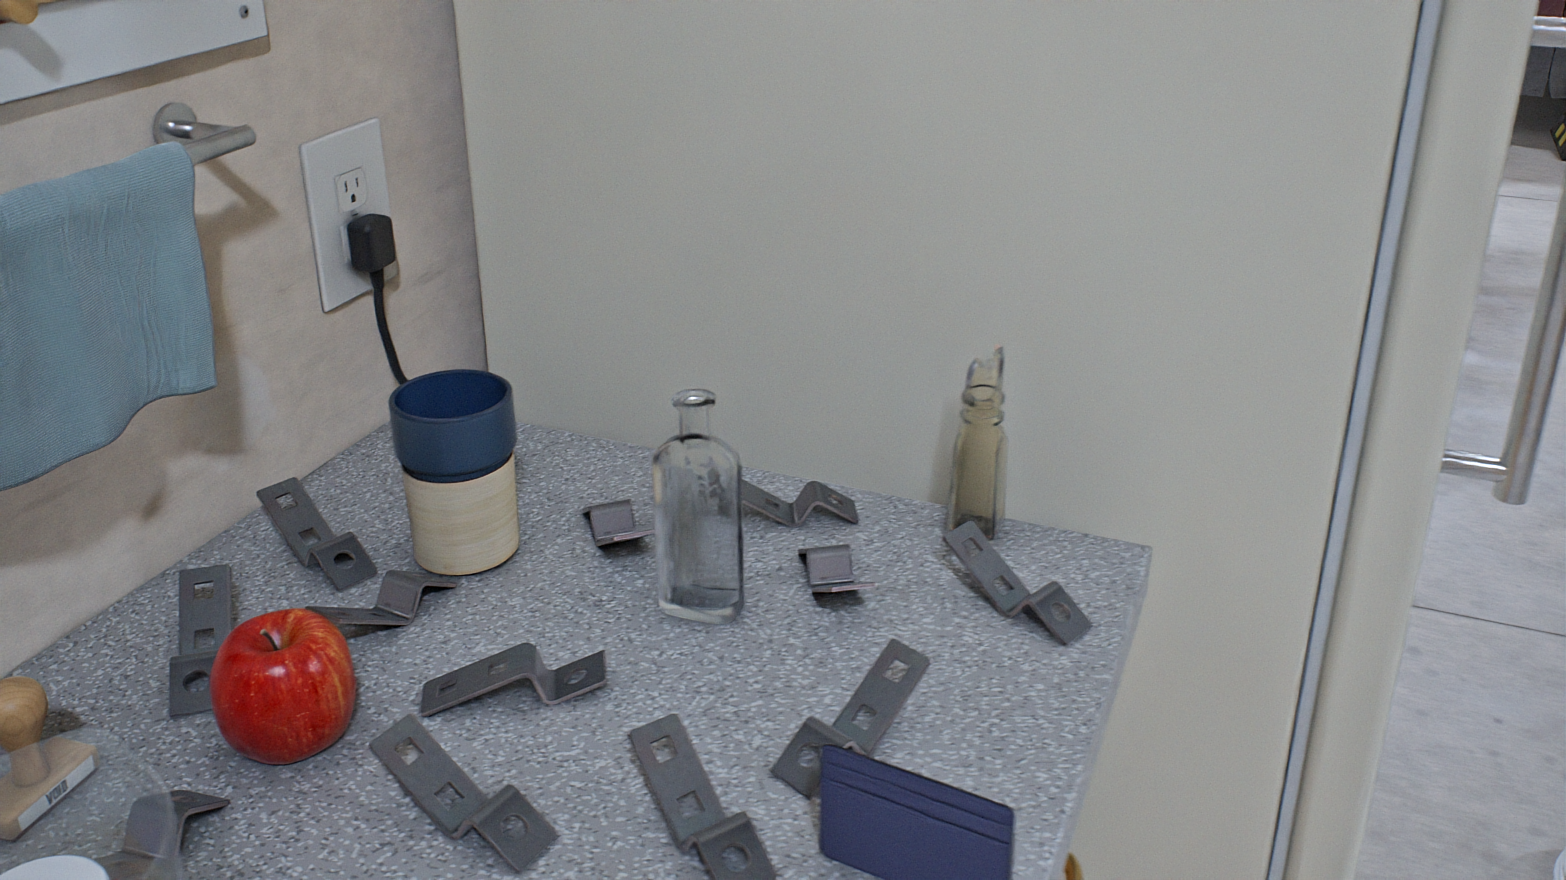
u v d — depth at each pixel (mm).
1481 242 870
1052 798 739
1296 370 942
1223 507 998
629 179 1081
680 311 1108
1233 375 959
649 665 844
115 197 780
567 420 1193
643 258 1103
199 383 858
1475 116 843
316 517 968
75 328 760
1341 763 1039
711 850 680
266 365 1015
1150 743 1095
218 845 704
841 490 1043
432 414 952
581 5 1040
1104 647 863
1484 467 956
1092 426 1013
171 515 950
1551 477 2947
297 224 1023
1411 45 844
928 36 950
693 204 1068
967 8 933
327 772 755
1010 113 949
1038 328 1000
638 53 1037
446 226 1197
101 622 882
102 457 887
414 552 943
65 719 794
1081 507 1041
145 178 799
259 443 1020
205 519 980
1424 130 860
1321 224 900
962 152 972
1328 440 951
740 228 1060
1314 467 962
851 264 1037
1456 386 913
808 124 1007
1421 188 871
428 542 922
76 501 873
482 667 815
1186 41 889
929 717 800
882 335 1049
